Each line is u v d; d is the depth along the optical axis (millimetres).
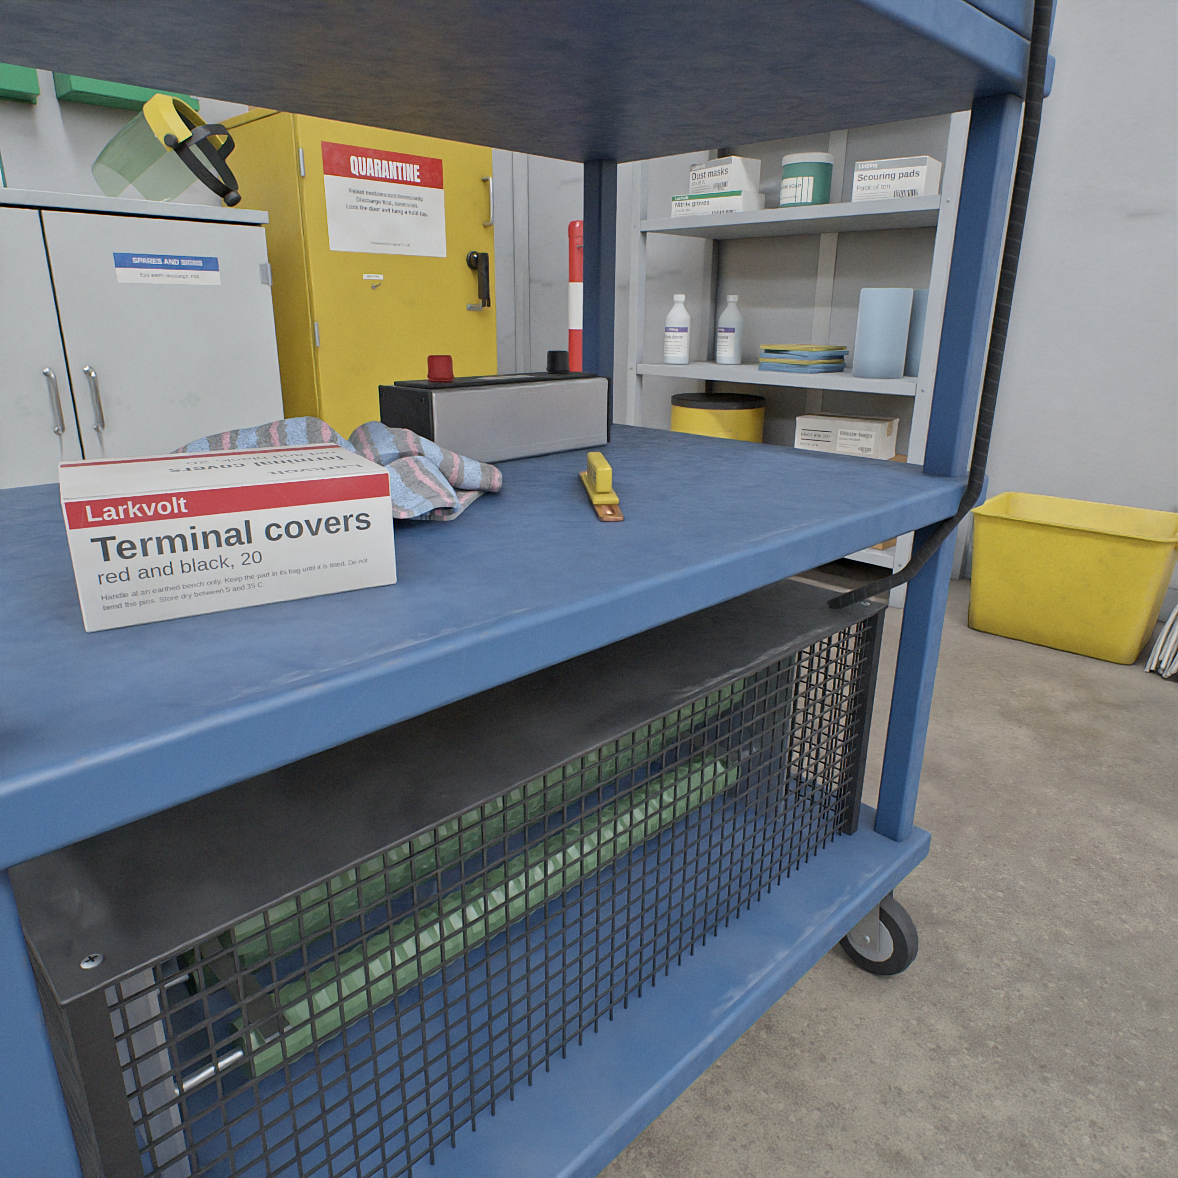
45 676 322
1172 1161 695
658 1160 692
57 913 379
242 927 481
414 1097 497
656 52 551
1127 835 1131
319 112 730
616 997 656
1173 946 932
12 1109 288
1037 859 1079
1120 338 1870
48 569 452
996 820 1161
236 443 562
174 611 381
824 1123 725
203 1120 554
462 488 630
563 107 703
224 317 1963
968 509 716
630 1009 645
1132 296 1837
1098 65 1793
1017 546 1742
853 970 894
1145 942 938
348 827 444
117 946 360
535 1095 574
